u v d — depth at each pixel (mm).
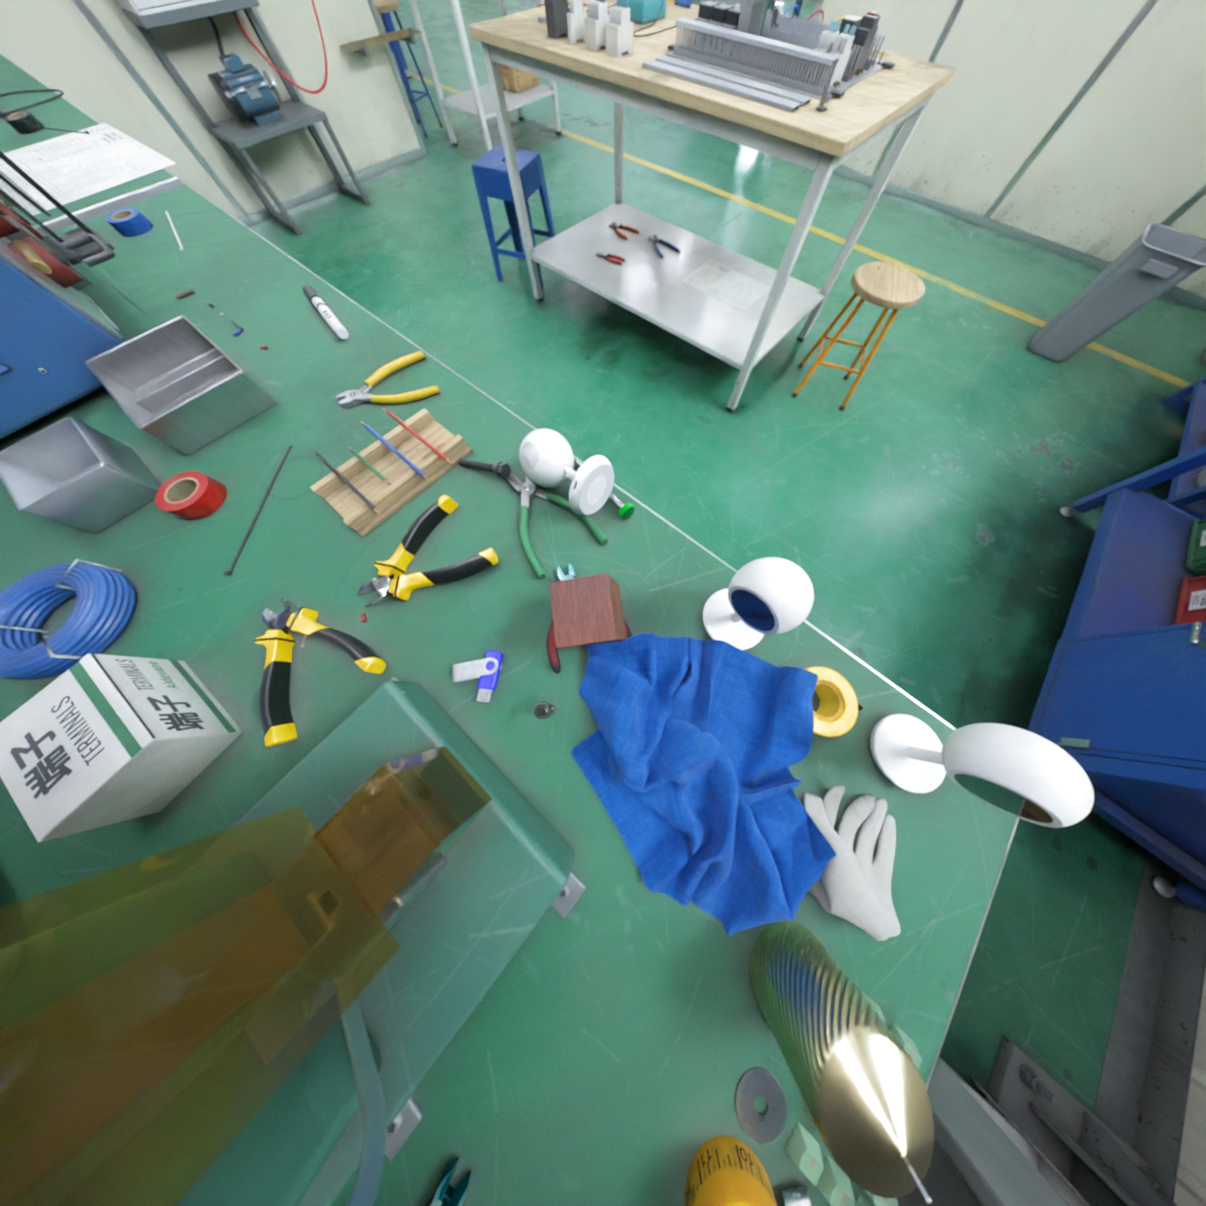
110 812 227
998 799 199
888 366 1677
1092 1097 755
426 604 324
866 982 228
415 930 197
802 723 260
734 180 2409
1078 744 793
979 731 206
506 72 2353
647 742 257
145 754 225
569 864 226
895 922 220
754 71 883
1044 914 880
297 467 383
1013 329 1811
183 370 437
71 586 300
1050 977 833
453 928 198
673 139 2664
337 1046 164
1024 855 929
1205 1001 777
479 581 334
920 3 1816
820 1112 151
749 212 2235
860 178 2416
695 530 1304
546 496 366
